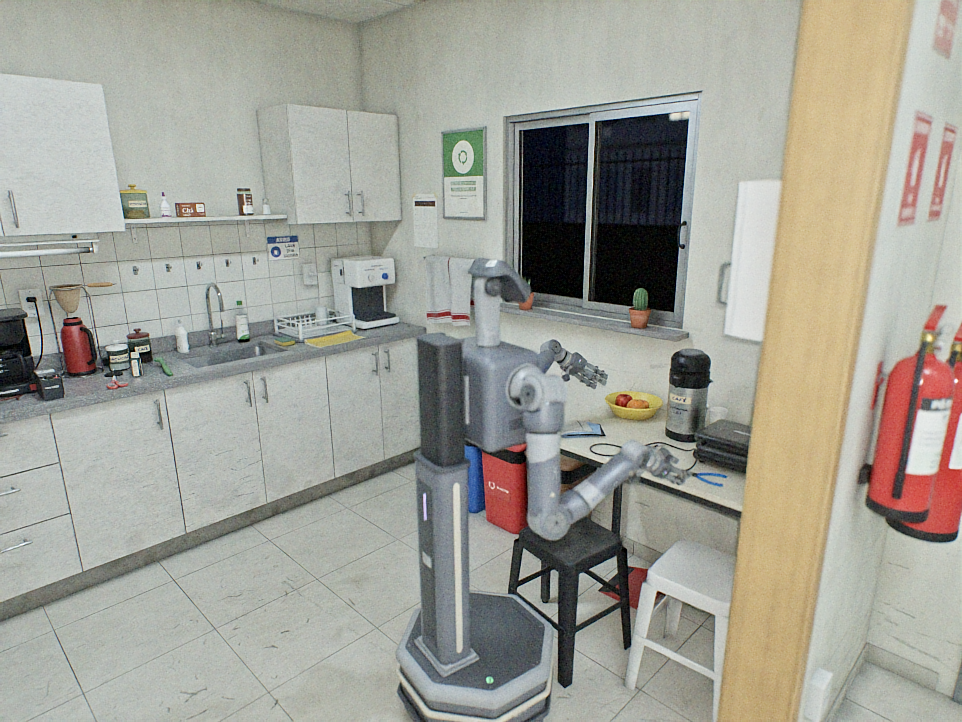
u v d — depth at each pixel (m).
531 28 2.687
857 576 1.819
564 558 2.047
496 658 1.866
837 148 1.168
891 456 1.464
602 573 2.711
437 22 3.079
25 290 2.612
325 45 3.406
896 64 1.084
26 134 2.286
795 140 1.217
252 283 3.355
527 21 2.695
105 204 2.508
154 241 2.967
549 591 2.510
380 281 3.592
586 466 2.755
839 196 1.181
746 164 2.159
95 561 2.577
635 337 2.620
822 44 1.152
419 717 1.849
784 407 1.334
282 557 2.853
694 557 2.046
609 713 1.978
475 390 1.637
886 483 1.483
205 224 3.121
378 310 3.752
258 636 2.340
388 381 3.522
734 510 1.835
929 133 1.407
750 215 1.383
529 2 2.668
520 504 2.978
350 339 3.314
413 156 3.408
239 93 3.127
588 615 2.441
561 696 2.047
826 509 1.329
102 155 2.469
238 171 3.196
